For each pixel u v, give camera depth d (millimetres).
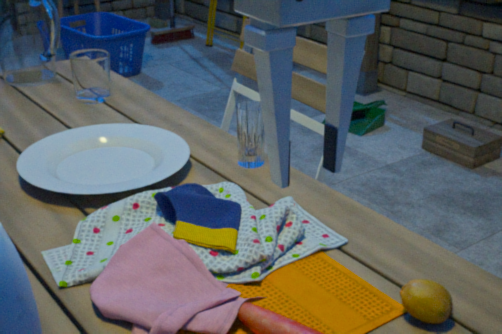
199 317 744
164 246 826
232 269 830
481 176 2800
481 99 3288
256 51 419
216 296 794
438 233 2394
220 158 1159
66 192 992
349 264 867
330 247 896
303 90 1506
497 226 2436
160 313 742
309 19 393
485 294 809
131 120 1336
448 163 2914
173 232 851
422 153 3008
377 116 3348
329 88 459
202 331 735
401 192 2674
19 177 1096
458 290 817
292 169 1120
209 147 1201
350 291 811
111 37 3772
